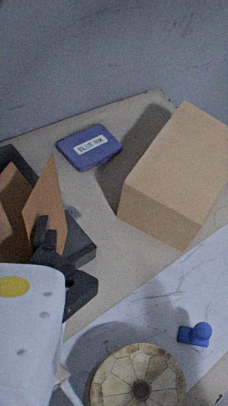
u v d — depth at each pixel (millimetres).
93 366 455
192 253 582
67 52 490
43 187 313
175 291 543
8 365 164
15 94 486
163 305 527
